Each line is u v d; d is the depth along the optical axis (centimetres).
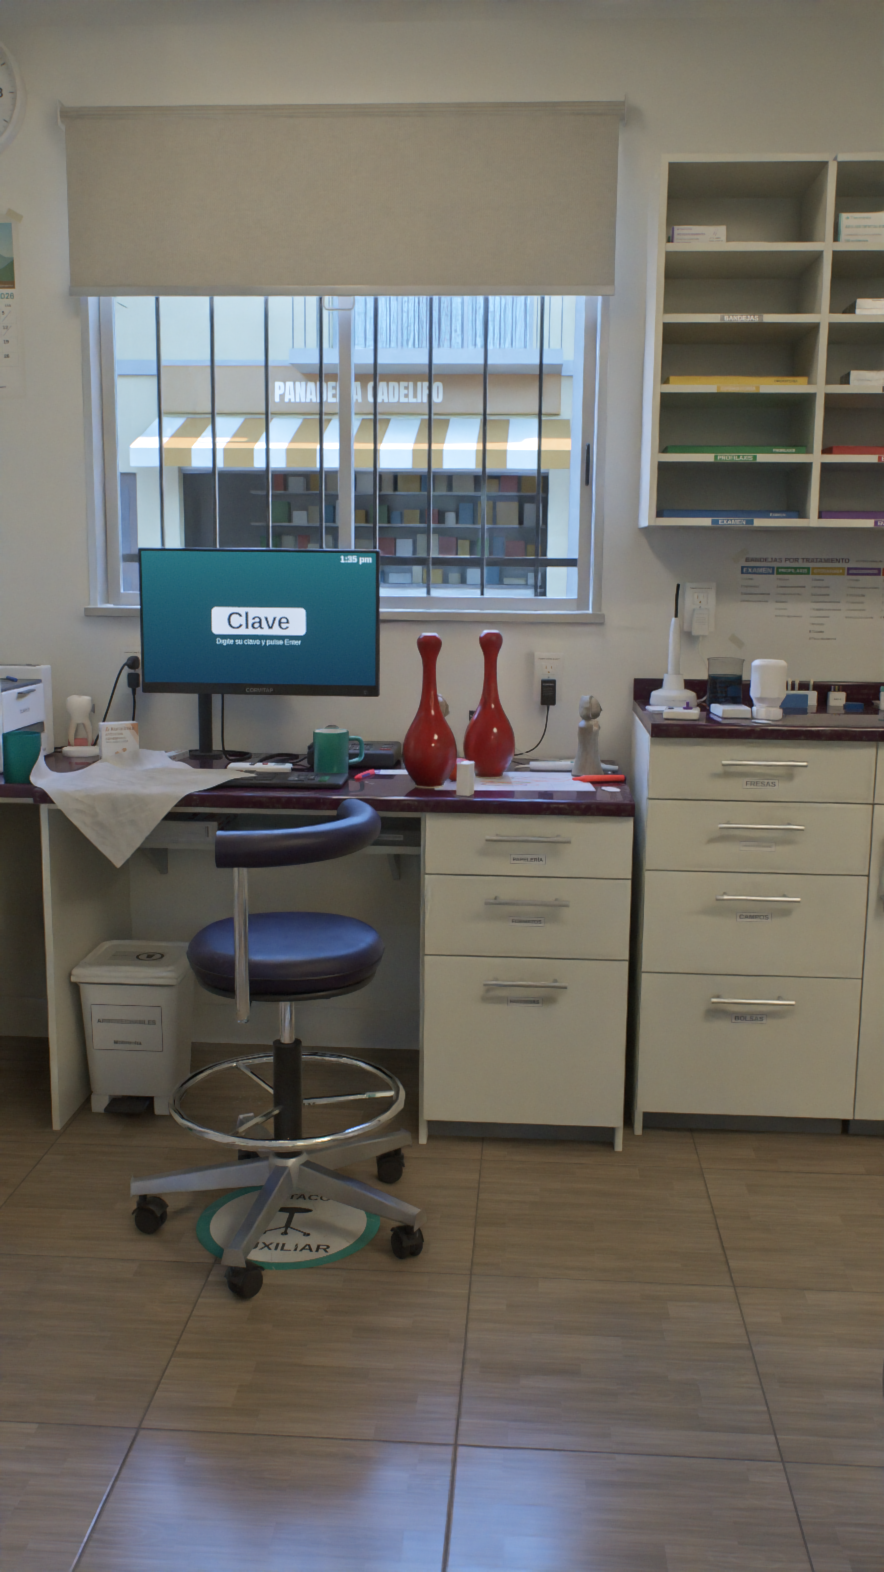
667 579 313.8
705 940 276.6
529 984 267.9
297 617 294.6
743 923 275.5
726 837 272.8
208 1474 178.3
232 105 299.5
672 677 301.8
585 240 298.5
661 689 302.3
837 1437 187.3
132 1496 174.0
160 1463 180.4
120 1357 204.3
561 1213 251.2
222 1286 224.6
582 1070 274.0
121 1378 199.0
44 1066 321.3
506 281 301.1
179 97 303.6
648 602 315.0
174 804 267.0
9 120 303.1
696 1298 222.5
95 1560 162.8
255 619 295.3
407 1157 274.2
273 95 302.2
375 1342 209.0
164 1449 183.2
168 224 303.9
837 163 272.3
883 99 294.1
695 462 284.7
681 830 273.2
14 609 325.1
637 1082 282.8
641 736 289.5
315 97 301.7
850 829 270.9
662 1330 213.1
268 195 301.4
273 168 300.4
